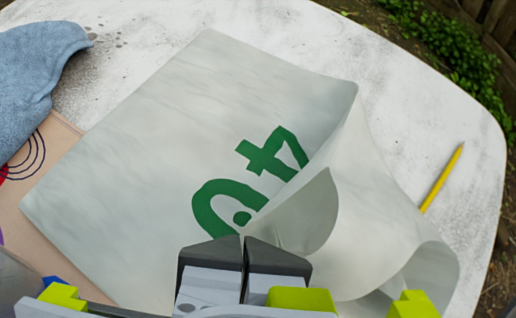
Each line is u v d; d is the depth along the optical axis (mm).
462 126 286
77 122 349
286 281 122
